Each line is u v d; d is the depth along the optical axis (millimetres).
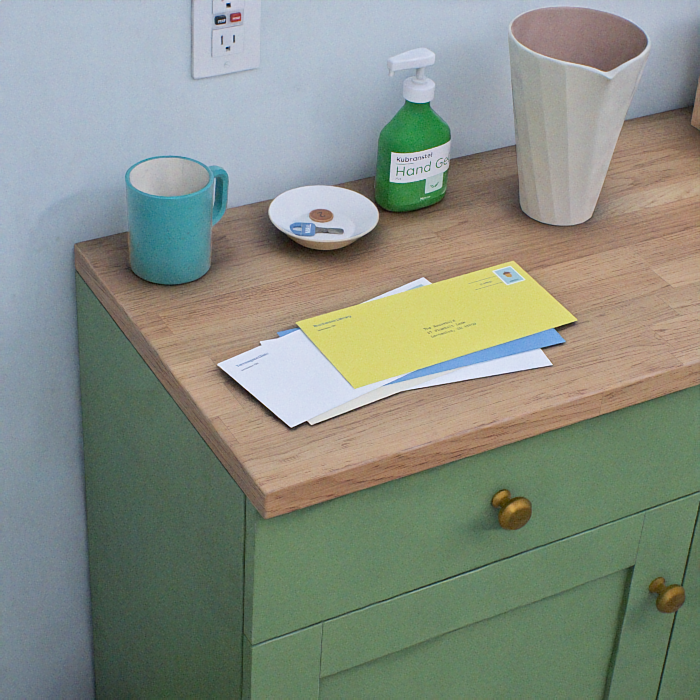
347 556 1478
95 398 1713
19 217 1630
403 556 1515
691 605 1790
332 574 1481
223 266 1631
